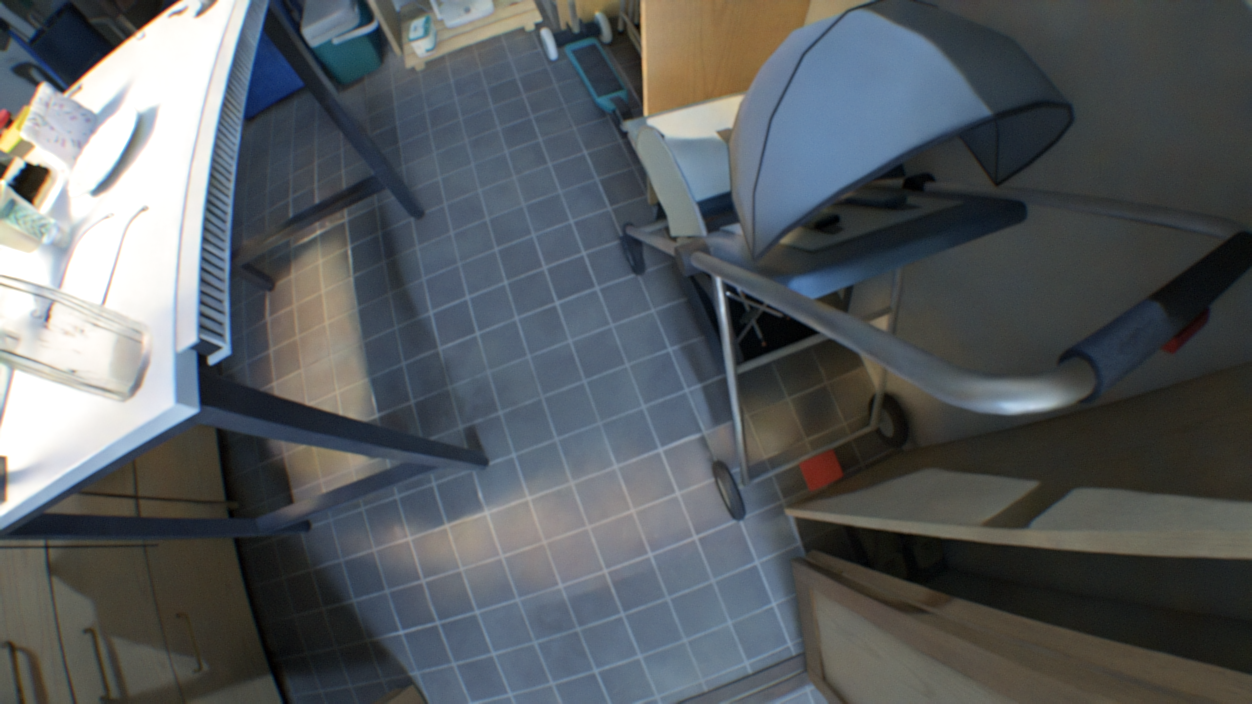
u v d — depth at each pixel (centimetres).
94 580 55.5
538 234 132.0
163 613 69.9
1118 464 31.1
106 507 65.3
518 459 116.2
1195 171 28.5
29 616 38.8
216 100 38.5
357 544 110.6
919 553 103.7
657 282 127.5
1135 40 28.4
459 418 119.0
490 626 105.6
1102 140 38.5
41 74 75.5
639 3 144.0
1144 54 28.3
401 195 121.8
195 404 31.4
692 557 109.7
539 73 149.4
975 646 37.3
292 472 115.4
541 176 137.3
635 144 91.1
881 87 30.6
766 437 116.7
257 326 127.2
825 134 34.5
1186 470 21.9
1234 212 25.7
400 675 101.8
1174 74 26.2
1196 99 25.2
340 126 91.1
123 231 34.0
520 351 123.3
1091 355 17.8
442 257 131.0
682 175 64.2
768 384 120.1
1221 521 14.8
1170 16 23.5
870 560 104.0
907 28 30.3
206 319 32.5
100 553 59.5
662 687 101.5
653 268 128.8
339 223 135.8
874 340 27.6
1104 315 47.4
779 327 107.0
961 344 80.4
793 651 103.2
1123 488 26.7
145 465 80.9
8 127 36.6
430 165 140.0
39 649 38.1
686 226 72.0
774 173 40.5
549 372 121.7
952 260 74.9
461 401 120.1
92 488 62.9
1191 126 27.0
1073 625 54.7
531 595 107.8
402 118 146.4
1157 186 33.8
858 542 109.5
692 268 64.2
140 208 34.6
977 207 49.0
